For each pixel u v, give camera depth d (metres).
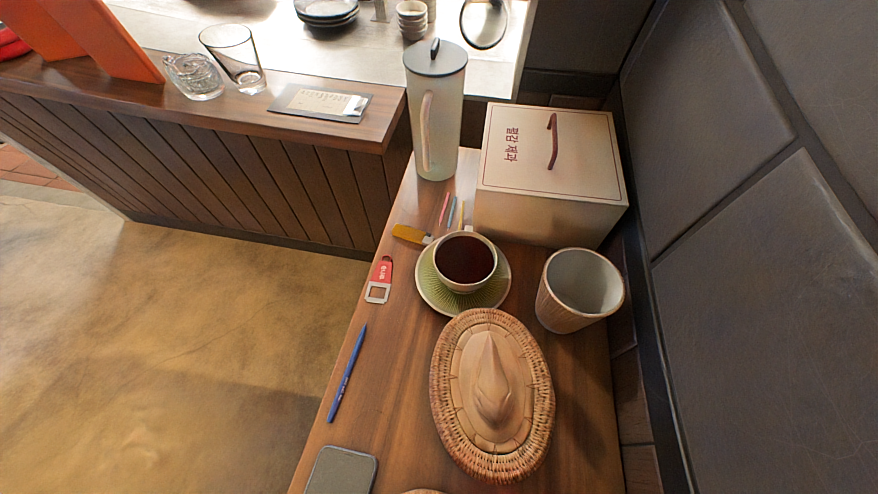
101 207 1.744
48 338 1.383
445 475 0.406
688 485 0.312
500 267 0.550
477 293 0.529
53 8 0.678
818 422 0.223
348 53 0.853
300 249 1.591
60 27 0.775
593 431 0.432
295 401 1.235
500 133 0.561
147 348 1.351
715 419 0.293
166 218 1.594
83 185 1.482
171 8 0.957
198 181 1.280
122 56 0.729
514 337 0.431
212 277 1.521
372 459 0.407
